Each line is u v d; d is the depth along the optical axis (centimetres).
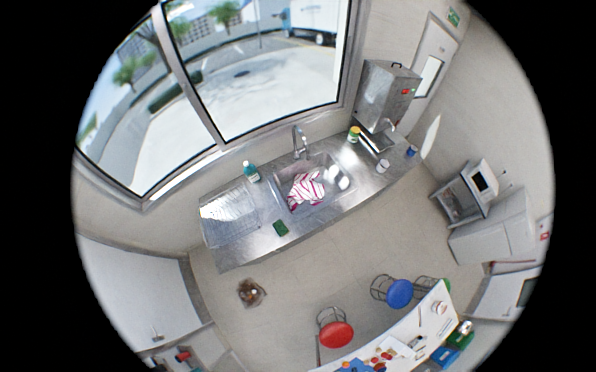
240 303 132.9
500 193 89.4
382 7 30.9
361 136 120.7
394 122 98.0
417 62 75.9
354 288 145.8
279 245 83.1
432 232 171.5
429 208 187.6
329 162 116.5
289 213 91.4
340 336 88.6
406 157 113.0
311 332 121.2
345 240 170.9
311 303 138.4
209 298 129.9
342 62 64.7
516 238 43.8
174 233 105.7
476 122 99.5
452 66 86.7
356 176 103.5
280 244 83.4
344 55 60.6
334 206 94.0
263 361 95.0
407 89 67.7
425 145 203.7
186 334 61.9
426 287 96.6
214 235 83.4
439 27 37.9
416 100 130.4
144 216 64.0
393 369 47.3
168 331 45.1
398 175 104.8
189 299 104.1
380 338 66.7
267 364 93.0
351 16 37.6
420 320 69.0
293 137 88.9
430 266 150.3
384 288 143.7
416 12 30.1
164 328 43.6
